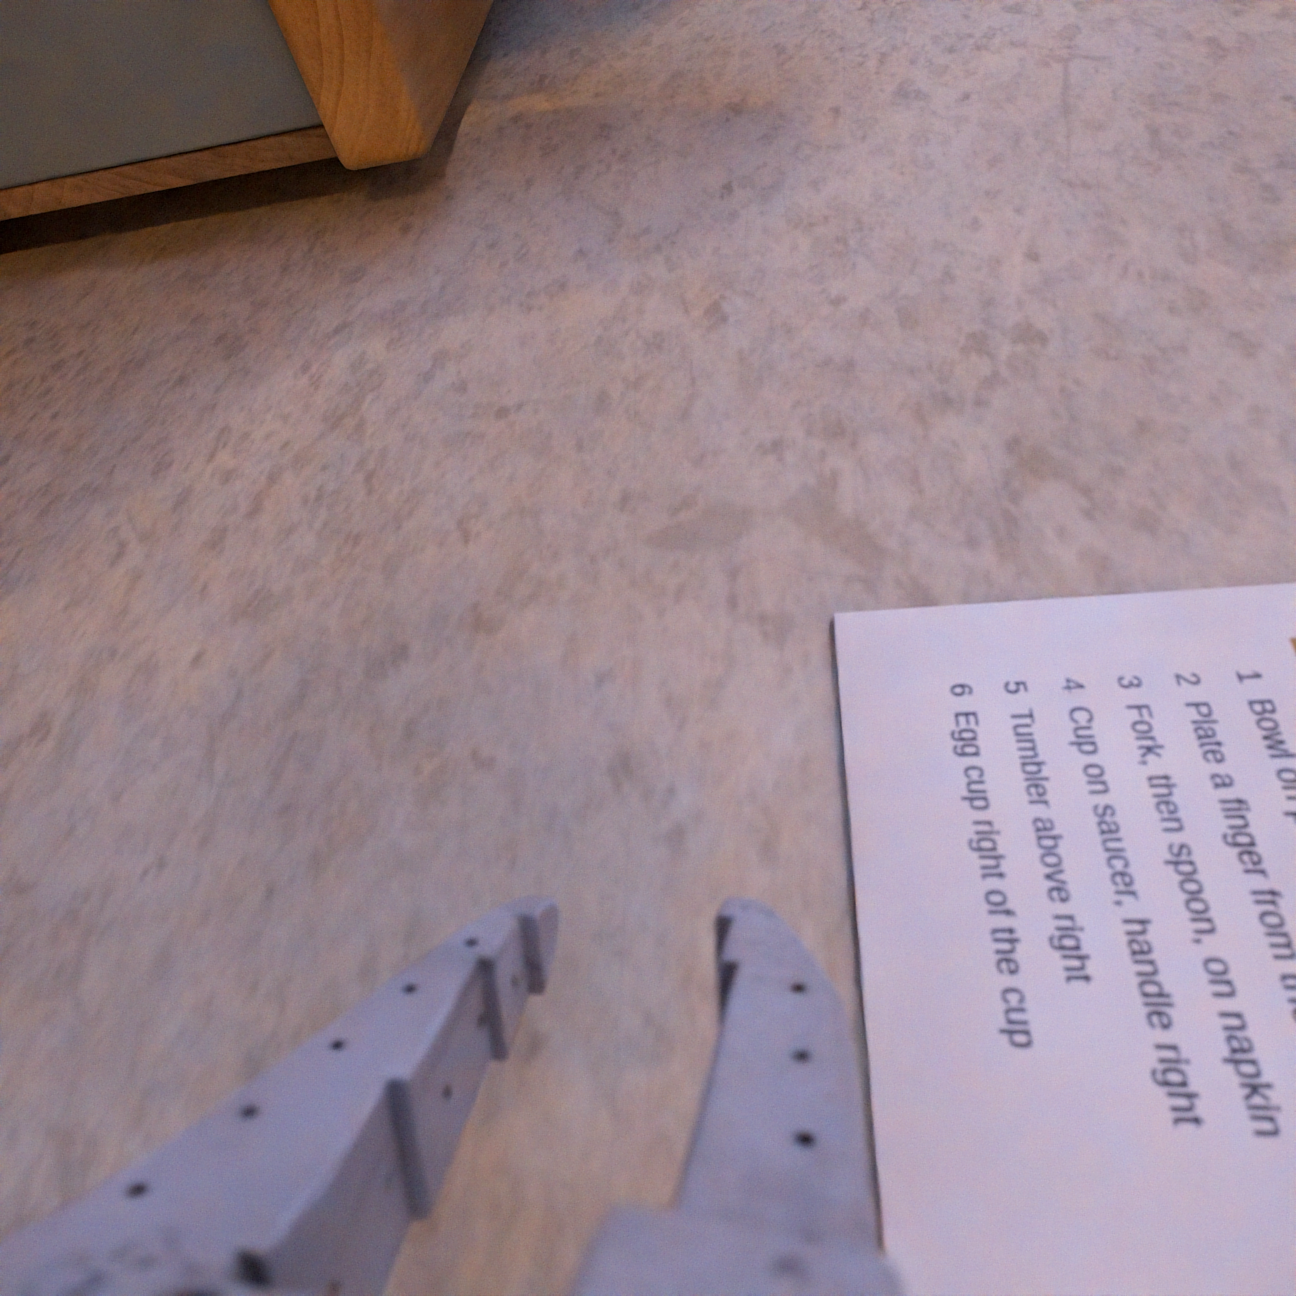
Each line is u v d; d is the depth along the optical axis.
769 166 0.293
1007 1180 0.117
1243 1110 0.116
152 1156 0.075
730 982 0.098
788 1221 0.065
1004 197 0.255
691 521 0.204
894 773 0.154
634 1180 0.128
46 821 0.190
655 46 0.372
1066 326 0.217
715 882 0.152
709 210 0.284
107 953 0.167
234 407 0.272
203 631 0.215
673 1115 0.132
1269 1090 0.117
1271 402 0.190
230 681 0.203
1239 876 0.133
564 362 0.251
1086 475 0.188
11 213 0.327
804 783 0.159
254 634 0.211
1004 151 0.269
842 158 0.286
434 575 0.210
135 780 0.191
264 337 0.293
